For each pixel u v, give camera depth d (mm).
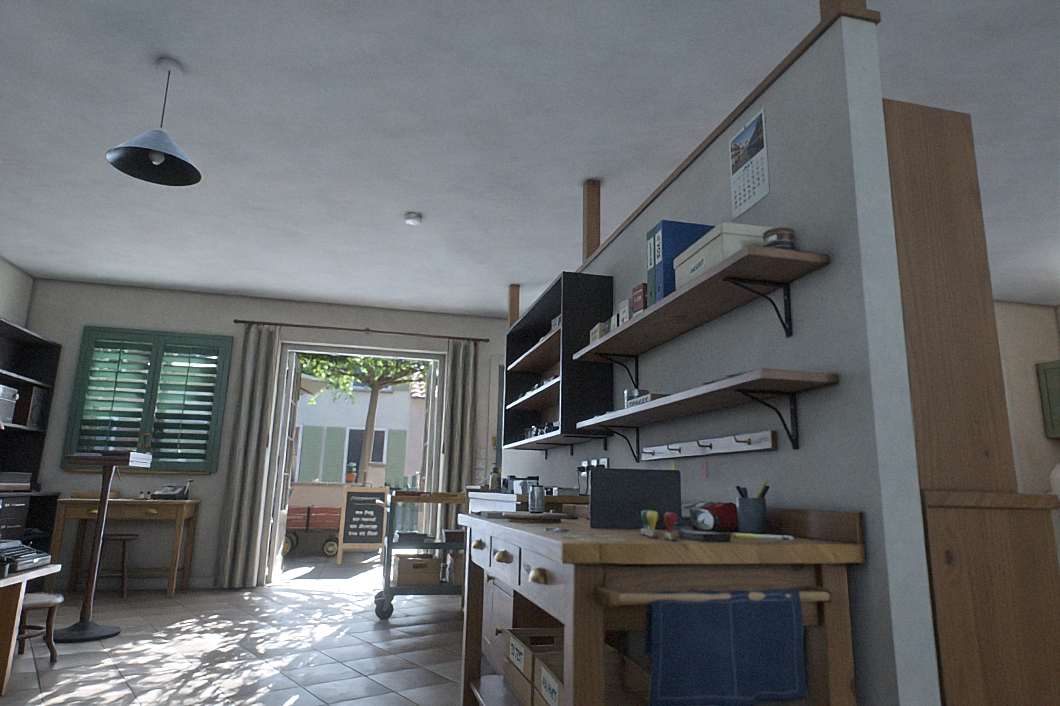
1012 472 1524
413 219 4232
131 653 3467
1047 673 1442
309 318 6296
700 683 1255
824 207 1680
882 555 1413
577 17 2453
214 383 5986
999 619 1439
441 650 3668
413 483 9429
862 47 1668
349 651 3601
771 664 1288
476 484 6372
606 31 2523
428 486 6470
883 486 1434
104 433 5670
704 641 1271
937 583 1419
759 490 1866
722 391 1742
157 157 2683
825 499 1598
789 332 1774
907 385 1501
